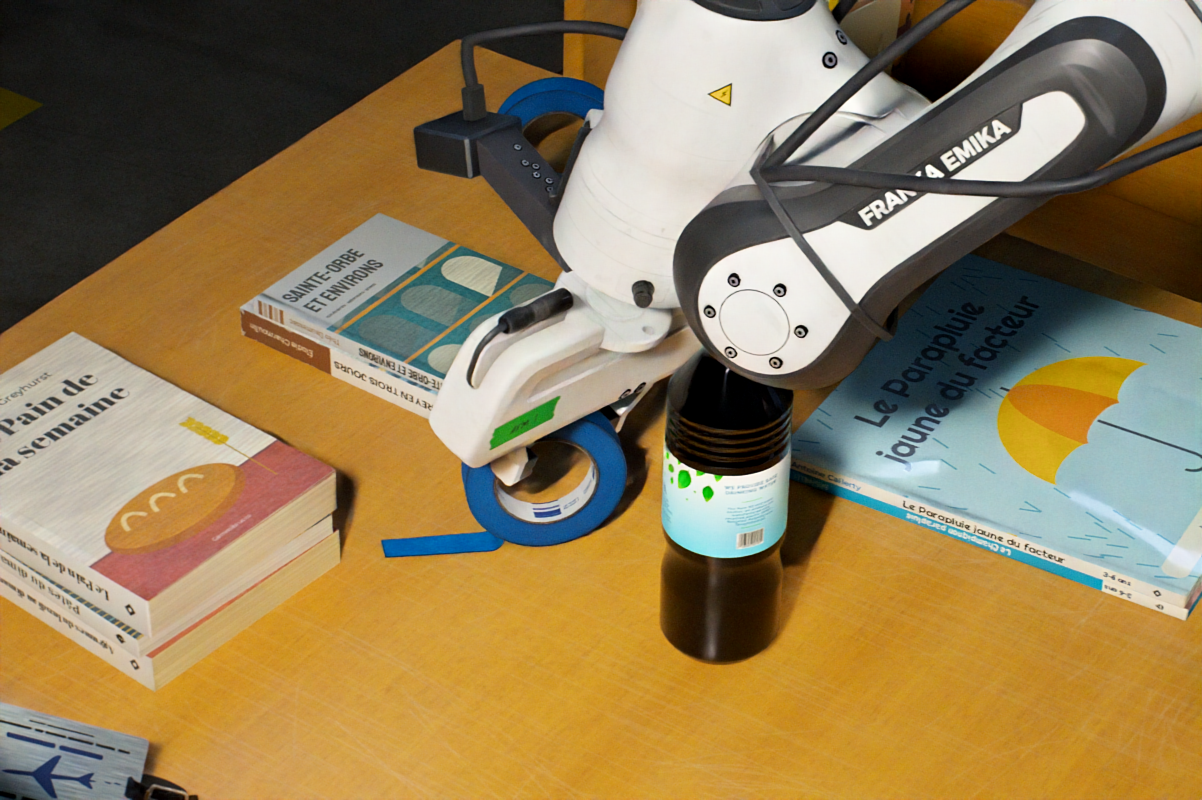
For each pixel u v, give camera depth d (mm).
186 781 1362
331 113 3616
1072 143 1193
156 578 1394
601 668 1456
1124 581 1523
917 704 1449
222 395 1631
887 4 2090
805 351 1260
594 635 1477
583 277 1390
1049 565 1543
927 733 1431
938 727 1435
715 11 1293
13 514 1428
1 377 1526
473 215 1813
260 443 1492
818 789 1391
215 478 1465
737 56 1300
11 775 1305
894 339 1694
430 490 1570
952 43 2156
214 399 1627
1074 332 1713
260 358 1665
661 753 1405
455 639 1466
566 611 1492
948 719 1441
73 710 1398
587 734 1413
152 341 1672
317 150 1868
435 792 1370
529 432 1428
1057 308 1734
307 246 1770
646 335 1434
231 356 1664
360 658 1448
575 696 1436
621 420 1531
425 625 1474
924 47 2172
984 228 1219
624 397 1491
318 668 1439
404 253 1714
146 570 1399
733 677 1457
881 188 1220
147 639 1399
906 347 1688
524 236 1796
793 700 1445
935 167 1210
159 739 1385
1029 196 1198
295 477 1470
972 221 1217
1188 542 1548
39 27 3763
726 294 1255
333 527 1500
